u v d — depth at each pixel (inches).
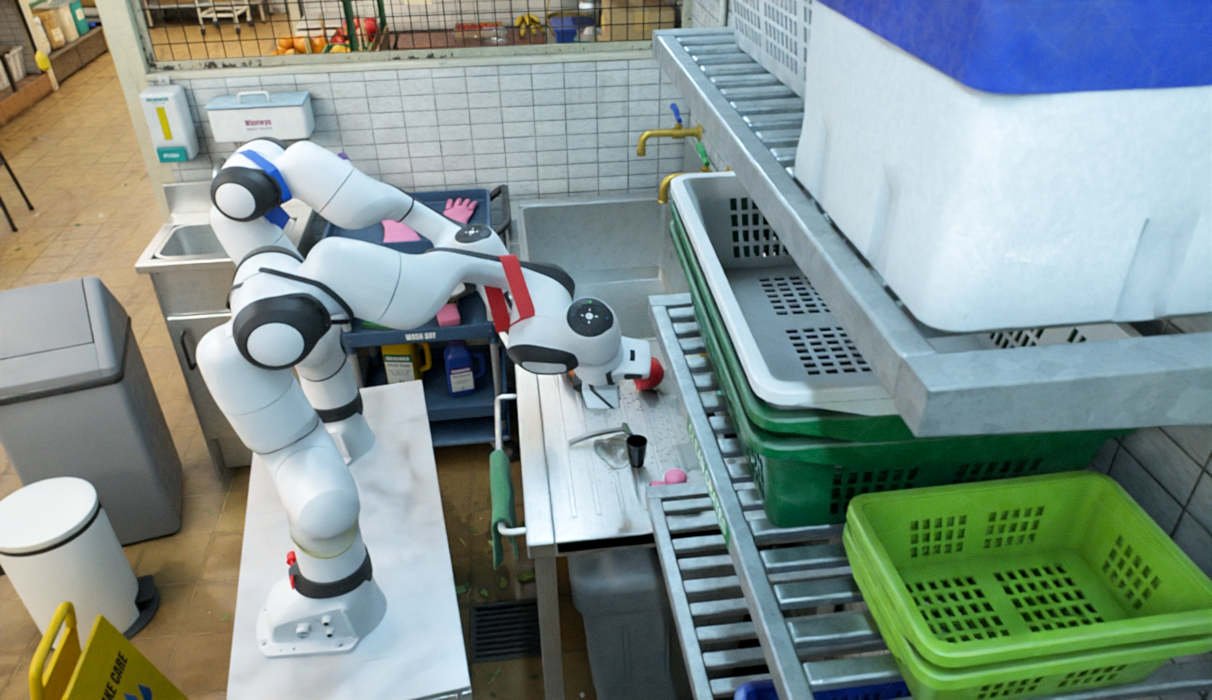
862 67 19.65
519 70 105.48
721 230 45.43
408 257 48.93
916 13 16.85
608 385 58.09
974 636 28.77
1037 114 15.16
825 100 21.99
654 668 77.92
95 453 98.92
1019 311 17.37
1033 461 32.22
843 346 39.62
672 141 112.71
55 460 97.61
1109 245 16.80
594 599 70.39
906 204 18.02
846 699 39.18
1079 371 16.54
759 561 31.87
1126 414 17.10
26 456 96.15
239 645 60.03
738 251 46.20
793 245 23.08
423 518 70.36
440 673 57.91
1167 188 16.29
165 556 105.42
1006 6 14.19
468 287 66.71
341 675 57.88
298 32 175.90
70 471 98.93
